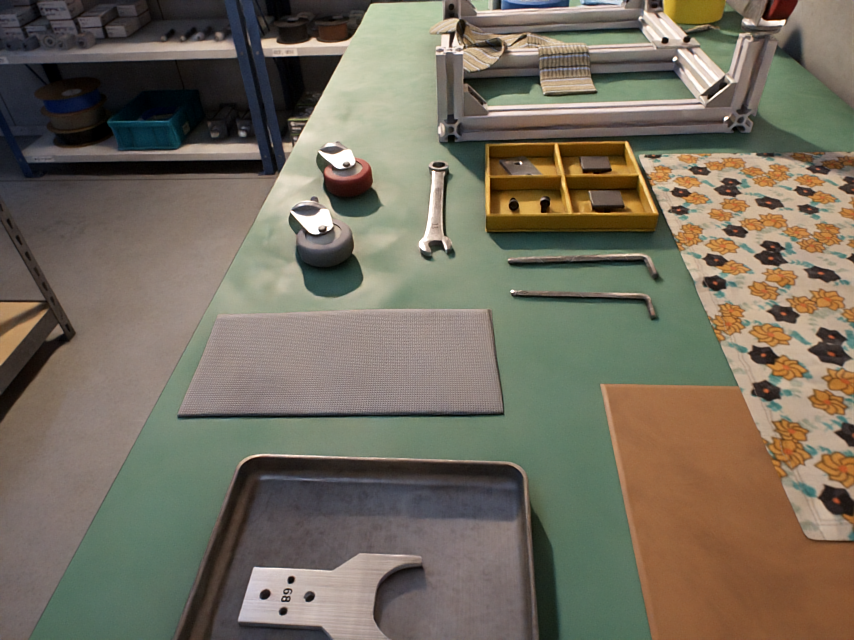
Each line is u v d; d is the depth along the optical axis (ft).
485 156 2.155
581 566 1.057
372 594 1.008
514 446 1.259
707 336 1.480
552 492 1.172
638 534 1.096
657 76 2.823
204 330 1.594
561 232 1.863
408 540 1.100
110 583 1.077
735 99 2.249
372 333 1.539
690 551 1.067
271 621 0.983
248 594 1.019
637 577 1.037
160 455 1.288
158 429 1.344
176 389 1.435
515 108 2.368
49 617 1.037
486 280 1.697
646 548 1.075
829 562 1.040
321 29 7.299
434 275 1.728
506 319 1.566
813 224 1.821
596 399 1.345
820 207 1.891
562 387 1.377
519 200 2.004
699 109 2.278
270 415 1.358
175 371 1.482
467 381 1.395
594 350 1.463
